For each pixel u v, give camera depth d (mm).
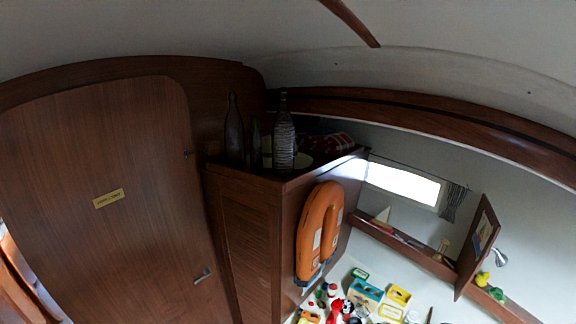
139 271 763
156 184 729
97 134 497
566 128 190
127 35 333
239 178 767
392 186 2667
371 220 1256
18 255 1509
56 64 327
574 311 305
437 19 203
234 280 1189
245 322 1398
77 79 416
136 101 560
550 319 414
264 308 1095
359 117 718
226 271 1206
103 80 488
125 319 743
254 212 812
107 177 569
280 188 656
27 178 347
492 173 742
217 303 1234
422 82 487
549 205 486
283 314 1030
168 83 620
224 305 1297
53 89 365
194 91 783
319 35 445
